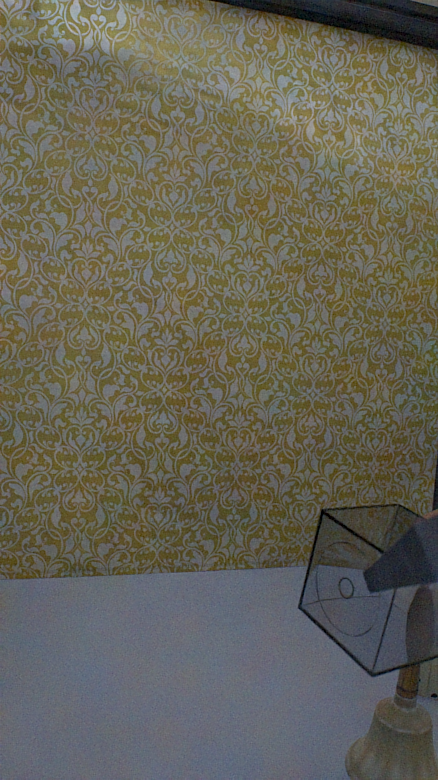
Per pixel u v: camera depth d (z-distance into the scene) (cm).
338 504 87.2
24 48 70.1
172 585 77.4
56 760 43.8
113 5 72.2
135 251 76.0
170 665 58.2
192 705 51.8
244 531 83.8
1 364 73.2
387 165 83.8
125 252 75.7
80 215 73.8
